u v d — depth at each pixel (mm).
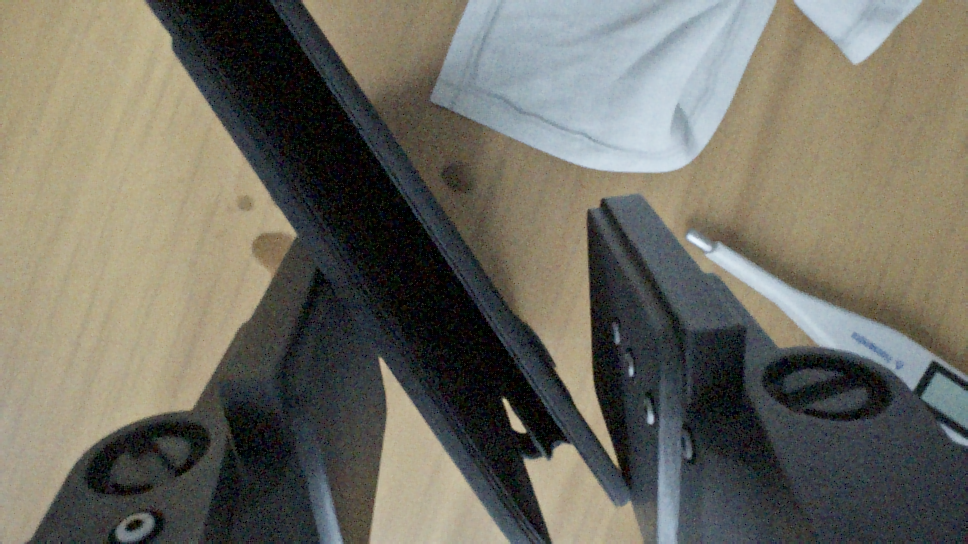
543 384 77
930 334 227
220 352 220
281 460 62
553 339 223
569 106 218
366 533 81
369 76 220
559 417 78
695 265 71
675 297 65
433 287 116
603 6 212
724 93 223
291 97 166
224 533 51
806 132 225
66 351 218
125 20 218
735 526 59
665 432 65
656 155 215
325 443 67
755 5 223
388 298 88
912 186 226
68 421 218
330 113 193
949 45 226
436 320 140
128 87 218
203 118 219
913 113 226
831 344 216
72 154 218
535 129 221
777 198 225
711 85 222
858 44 215
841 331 216
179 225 219
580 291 223
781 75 225
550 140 221
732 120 224
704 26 199
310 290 75
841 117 225
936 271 227
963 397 216
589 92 215
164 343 219
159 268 219
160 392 219
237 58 101
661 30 203
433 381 78
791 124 225
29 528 218
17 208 217
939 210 227
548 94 220
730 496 58
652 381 66
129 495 51
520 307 223
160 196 219
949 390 216
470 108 220
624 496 81
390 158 77
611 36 210
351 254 82
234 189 219
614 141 214
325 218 79
